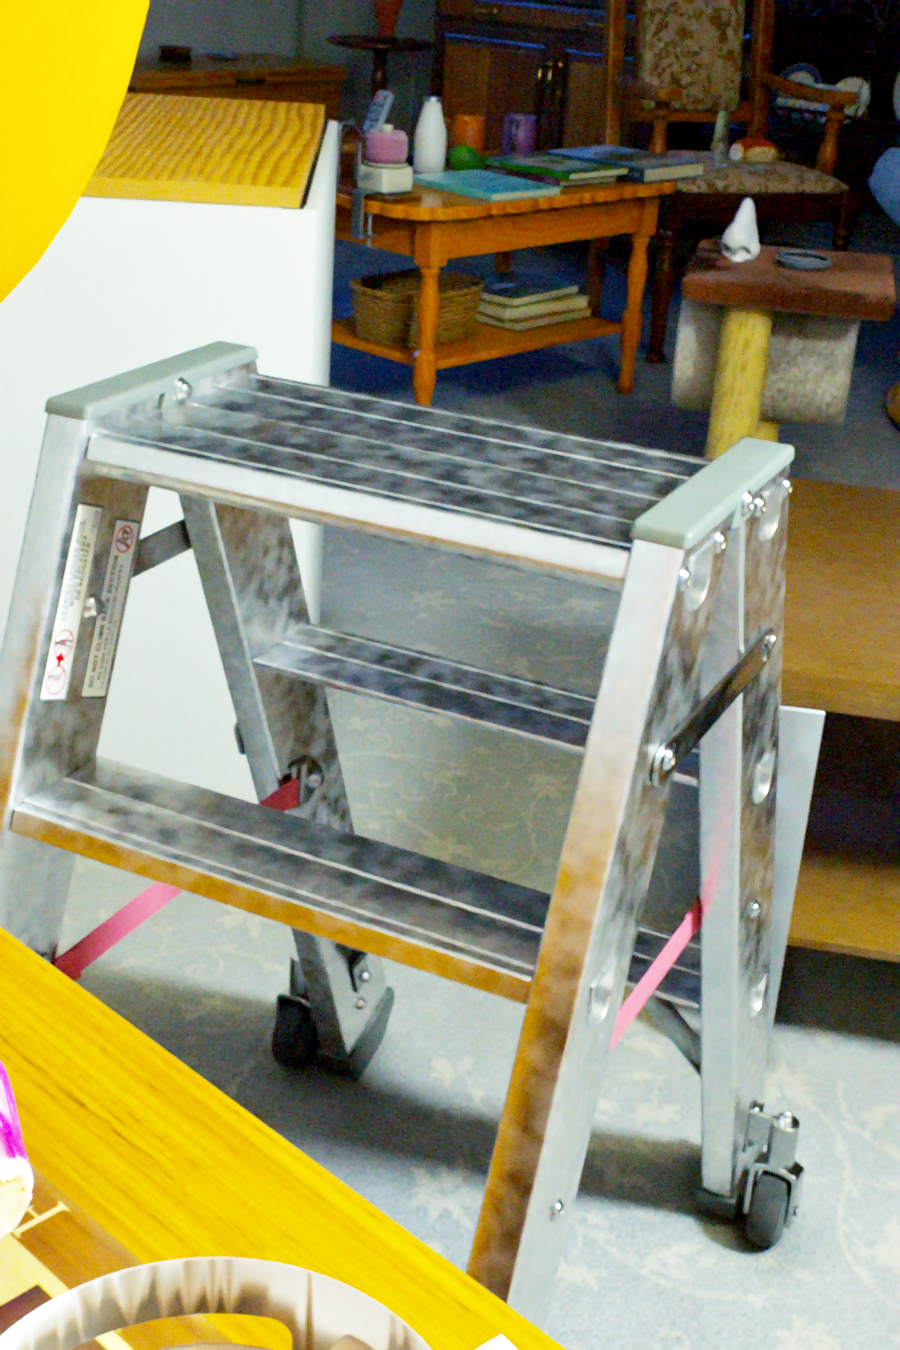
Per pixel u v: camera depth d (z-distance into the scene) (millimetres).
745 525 1019
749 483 1000
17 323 1855
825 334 3092
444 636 2747
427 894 1032
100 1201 477
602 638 2775
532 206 3604
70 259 1828
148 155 1948
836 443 3870
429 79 6315
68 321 1855
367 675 1311
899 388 4060
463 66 5601
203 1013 1802
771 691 1187
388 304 3716
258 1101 1677
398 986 1866
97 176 1795
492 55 5505
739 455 1047
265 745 1394
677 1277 1493
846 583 1798
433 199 3530
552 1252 1012
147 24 6227
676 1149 1646
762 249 3204
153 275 1836
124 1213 473
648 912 2030
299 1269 311
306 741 1447
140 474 1085
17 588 1090
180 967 1876
